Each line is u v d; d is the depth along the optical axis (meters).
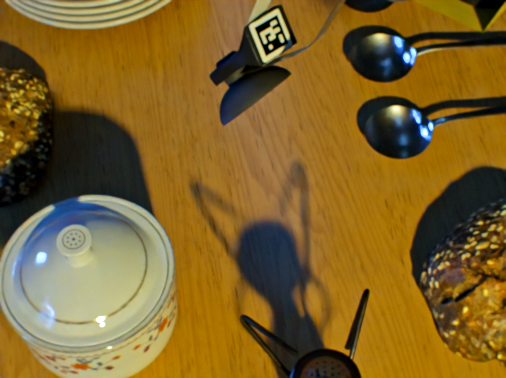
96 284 0.630
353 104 0.804
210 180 0.775
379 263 0.733
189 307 0.723
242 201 0.765
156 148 0.792
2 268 0.657
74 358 0.633
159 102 0.814
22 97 0.781
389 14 0.848
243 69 0.517
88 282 0.630
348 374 0.598
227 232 0.752
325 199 0.762
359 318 0.607
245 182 0.773
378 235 0.745
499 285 0.678
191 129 0.800
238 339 0.709
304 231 0.749
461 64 0.818
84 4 0.813
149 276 0.645
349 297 0.721
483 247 0.691
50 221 0.670
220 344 0.708
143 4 0.830
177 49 0.840
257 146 0.789
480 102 0.799
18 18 0.865
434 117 0.794
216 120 0.803
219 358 0.703
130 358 0.652
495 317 0.678
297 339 0.707
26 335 0.632
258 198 0.765
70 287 0.630
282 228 0.752
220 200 0.766
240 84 0.511
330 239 0.745
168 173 0.780
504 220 0.702
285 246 0.744
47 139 0.781
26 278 0.643
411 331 0.706
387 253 0.737
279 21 0.498
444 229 0.745
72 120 0.809
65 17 0.828
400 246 0.739
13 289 0.648
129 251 0.645
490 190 0.759
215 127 0.799
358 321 0.606
